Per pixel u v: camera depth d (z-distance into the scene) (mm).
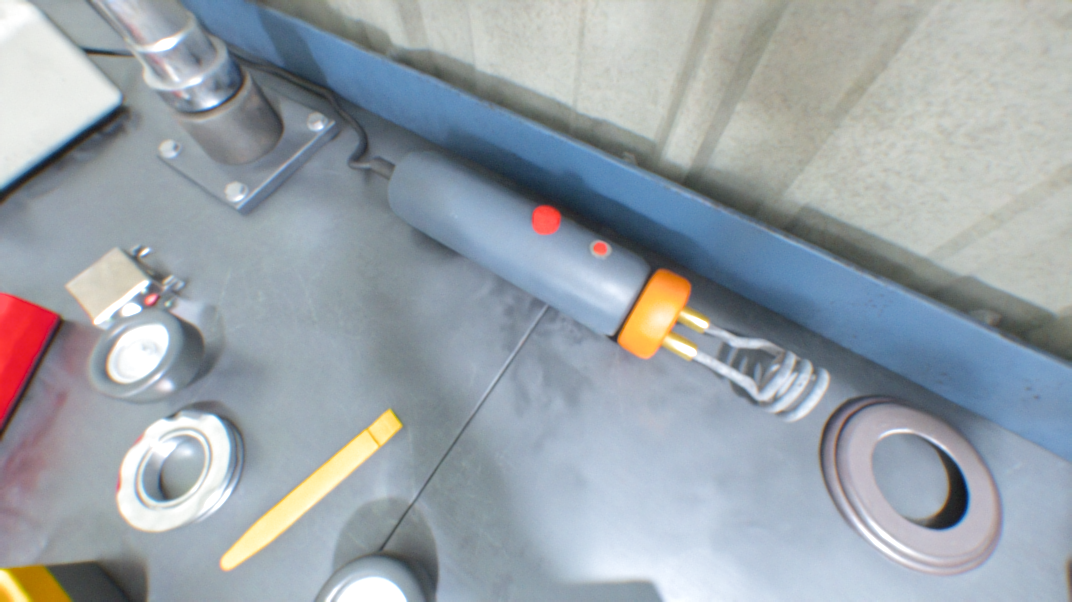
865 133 218
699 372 282
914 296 225
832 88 214
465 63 352
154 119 416
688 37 235
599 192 306
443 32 339
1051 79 166
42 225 363
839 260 236
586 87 297
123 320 267
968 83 182
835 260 236
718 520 244
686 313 267
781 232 245
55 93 366
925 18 171
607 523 246
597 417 272
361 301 317
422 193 293
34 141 370
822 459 254
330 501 257
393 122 399
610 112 307
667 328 243
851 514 237
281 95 405
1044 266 220
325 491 257
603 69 279
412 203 297
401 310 312
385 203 356
